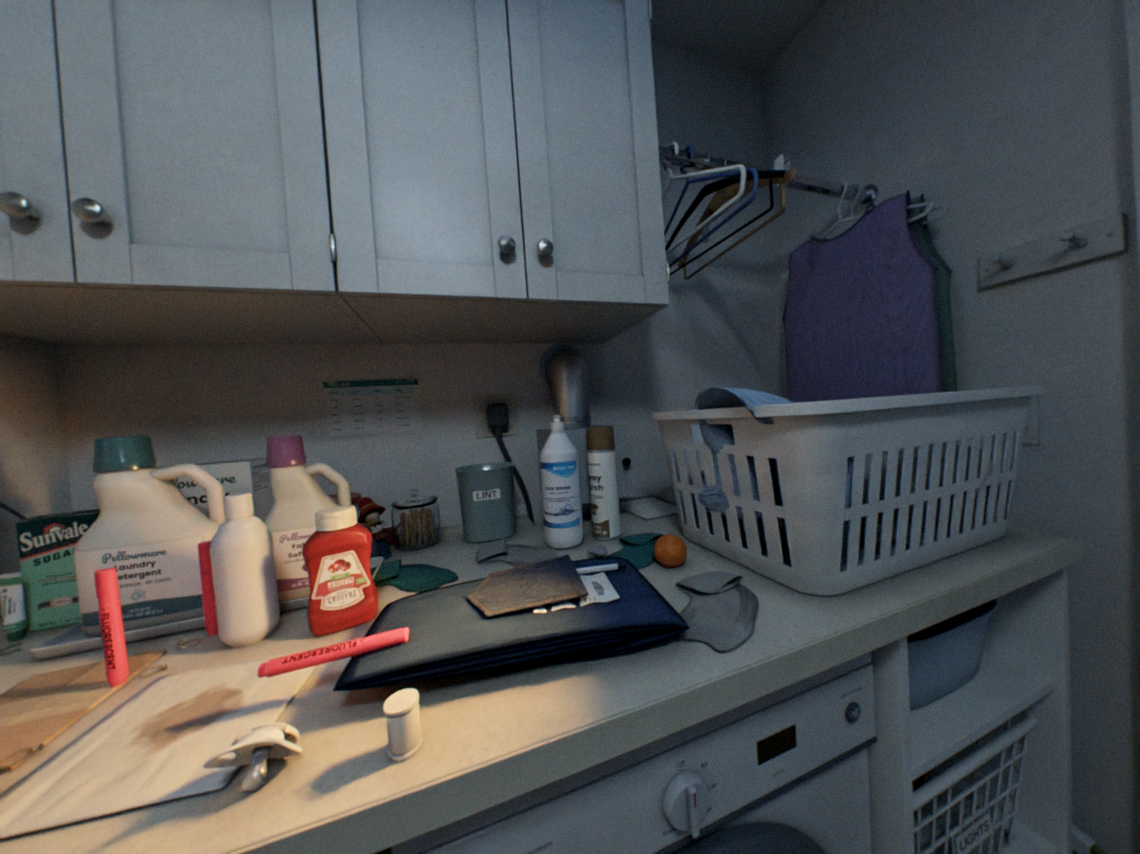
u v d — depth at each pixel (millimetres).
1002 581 530
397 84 614
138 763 301
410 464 960
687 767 398
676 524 866
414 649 376
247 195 546
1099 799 724
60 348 740
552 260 695
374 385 929
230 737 324
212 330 724
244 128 545
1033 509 788
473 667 367
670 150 817
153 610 524
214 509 577
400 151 616
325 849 251
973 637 627
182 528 542
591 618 410
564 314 795
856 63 1051
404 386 952
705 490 667
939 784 543
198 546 502
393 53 611
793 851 432
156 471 558
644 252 761
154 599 525
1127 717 686
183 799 272
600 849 364
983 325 842
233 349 836
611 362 1150
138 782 283
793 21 1172
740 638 418
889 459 502
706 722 406
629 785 374
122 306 567
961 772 559
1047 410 758
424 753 300
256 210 550
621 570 551
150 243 509
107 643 398
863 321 969
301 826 249
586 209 727
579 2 721
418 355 966
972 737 555
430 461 976
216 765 275
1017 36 753
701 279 1262
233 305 600
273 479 594
